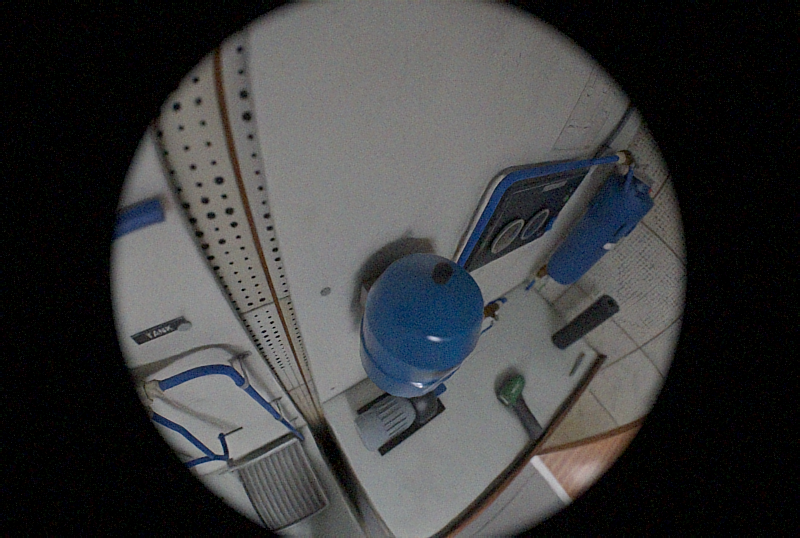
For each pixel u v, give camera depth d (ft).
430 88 0.561
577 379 2.511
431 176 0.791
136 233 0.404
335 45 0.393
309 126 0.476
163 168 0.386
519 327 2.835
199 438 1.183
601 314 2.210
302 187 0.566
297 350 1.252
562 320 3.022
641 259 2.148
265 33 0.320
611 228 1.781
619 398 2.668
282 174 0.516
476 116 0.708
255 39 0.318
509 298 3.100
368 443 1.603
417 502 1.633
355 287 1.006
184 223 0.463
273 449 1.959
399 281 0.741
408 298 0.703
